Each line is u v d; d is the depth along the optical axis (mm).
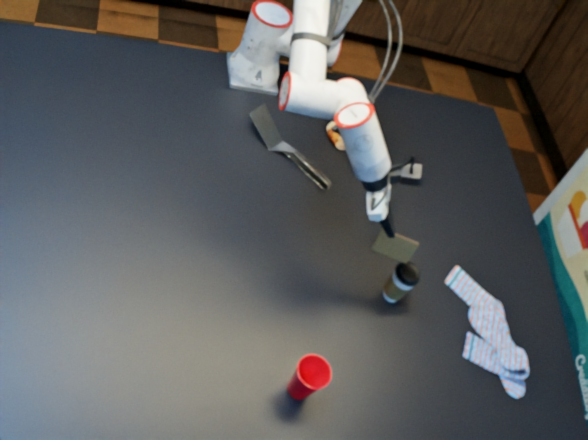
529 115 3262
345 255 1576
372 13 3259
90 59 1944
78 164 1706
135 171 1702
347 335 1443
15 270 1514
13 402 1329
